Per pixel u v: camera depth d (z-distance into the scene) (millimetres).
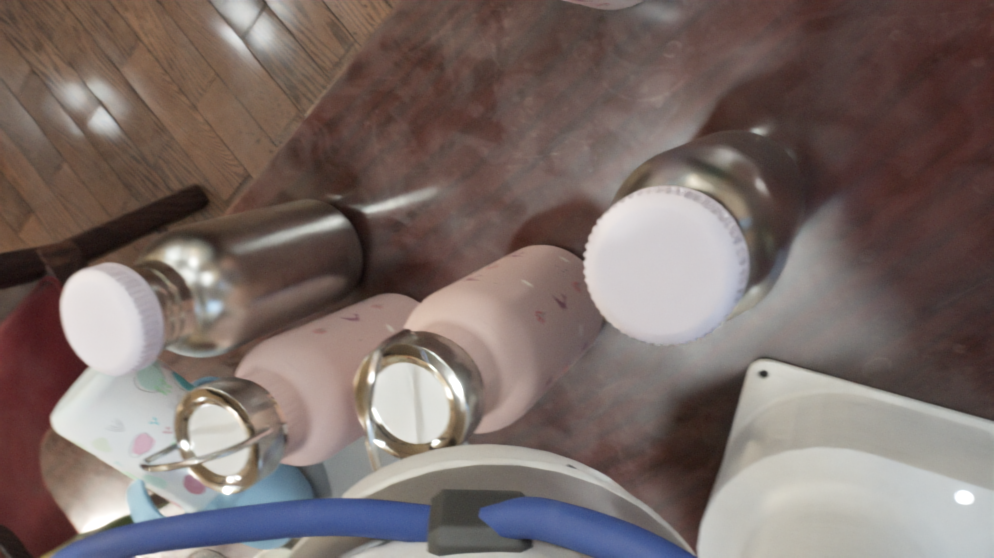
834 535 324
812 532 329
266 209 469
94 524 693
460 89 463
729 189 288
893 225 391
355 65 486
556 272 421
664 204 254
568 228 457
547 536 86
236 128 1326
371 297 522
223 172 1358
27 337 1040
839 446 353
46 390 1043
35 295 1071
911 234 389
